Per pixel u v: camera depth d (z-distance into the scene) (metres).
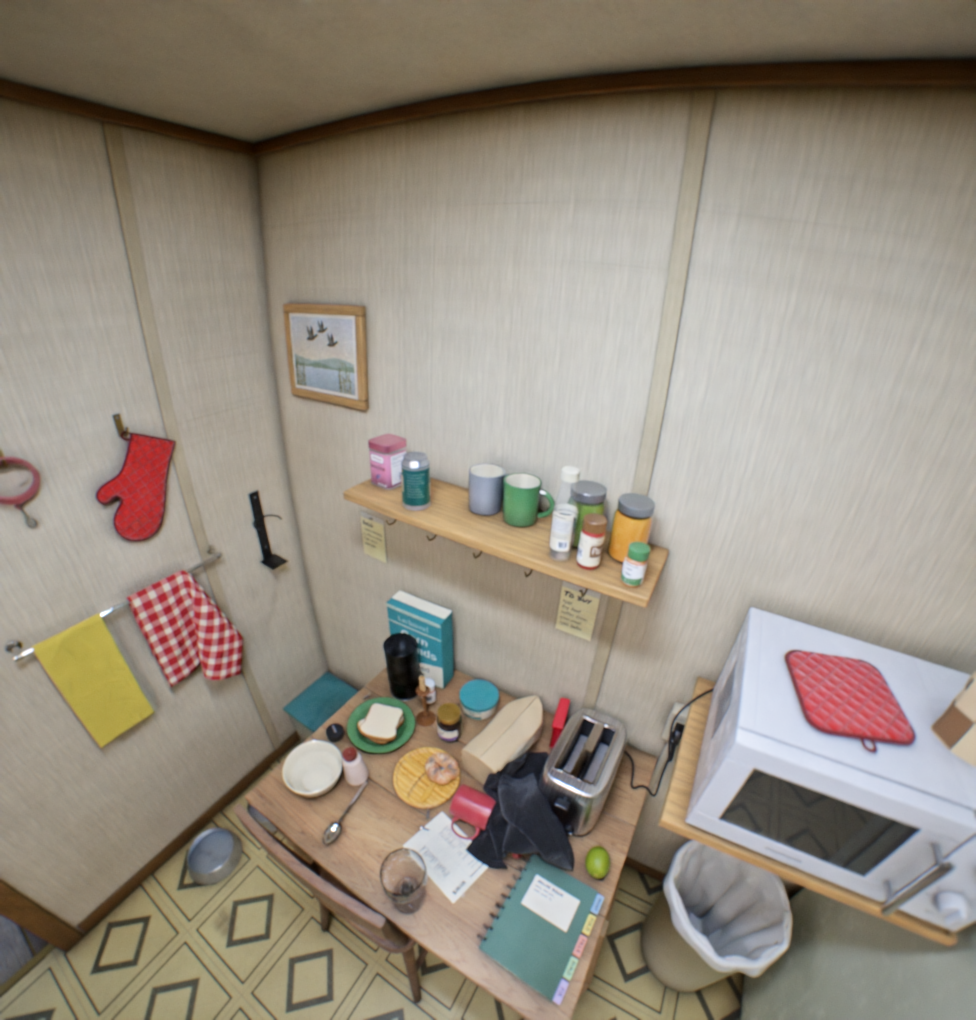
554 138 0.730
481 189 0.831
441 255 0.931
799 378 0.707
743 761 0.587
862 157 0.543
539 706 1.218
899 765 0.533
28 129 0.659
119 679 1.051
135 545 1.081
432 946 0.749
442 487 1.139
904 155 0.518
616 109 0.666
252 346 1.253
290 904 1.285
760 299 0.689
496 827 0.963
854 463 0.711
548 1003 0.678
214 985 1.056
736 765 0.595
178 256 0.981
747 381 0.751
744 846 0.654
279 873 1.367
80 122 0.721
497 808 0.970
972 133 0.473
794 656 0.720
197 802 1.428
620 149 0.691
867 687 0.653
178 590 1.170
